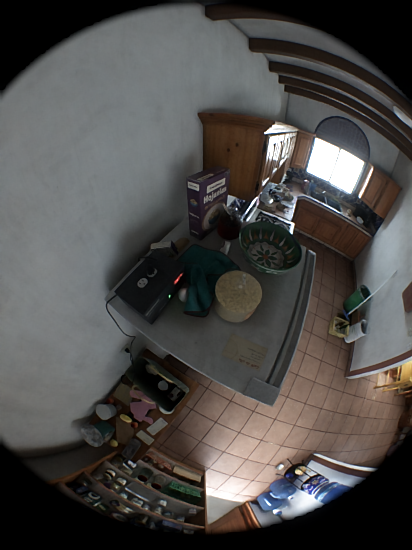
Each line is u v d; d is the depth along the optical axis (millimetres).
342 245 2748
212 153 716
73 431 525
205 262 637
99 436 530
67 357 478
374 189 1625
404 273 1011
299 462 740
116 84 206
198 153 712
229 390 1605
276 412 1360
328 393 1370
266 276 599
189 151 650
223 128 582
